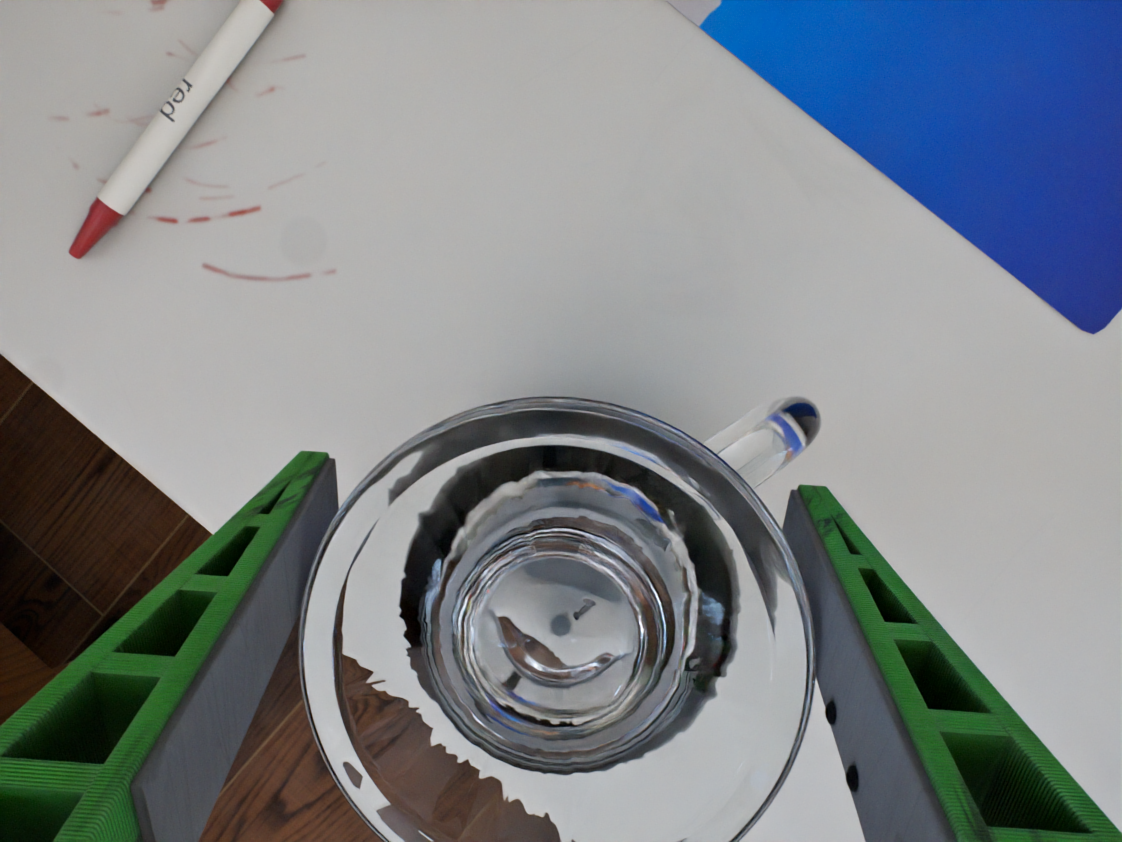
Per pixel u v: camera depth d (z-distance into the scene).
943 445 0.235
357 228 0.246
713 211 0.238
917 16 0.231
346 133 0.245
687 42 0.237
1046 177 0.230
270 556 0.099
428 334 0.246
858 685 0.090
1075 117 0.228
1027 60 0.229
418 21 0.242
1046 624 0.235
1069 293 0.230
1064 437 0.233
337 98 0.245
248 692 0.092
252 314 0.250
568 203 0.241
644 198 0.239
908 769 0.076
